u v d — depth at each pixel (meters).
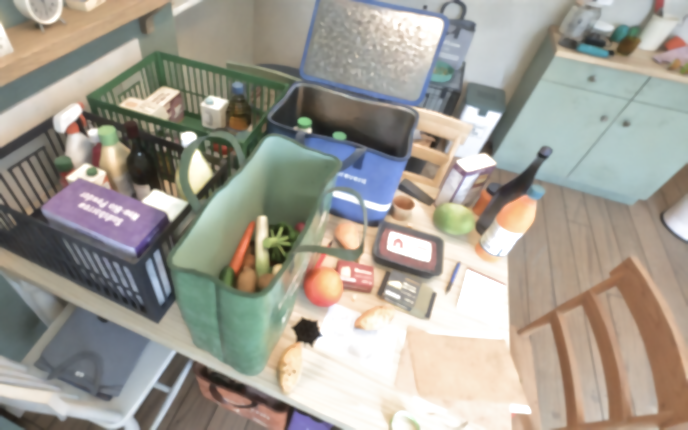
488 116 2.412
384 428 0.773
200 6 2.227
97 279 0.859
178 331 0.886
